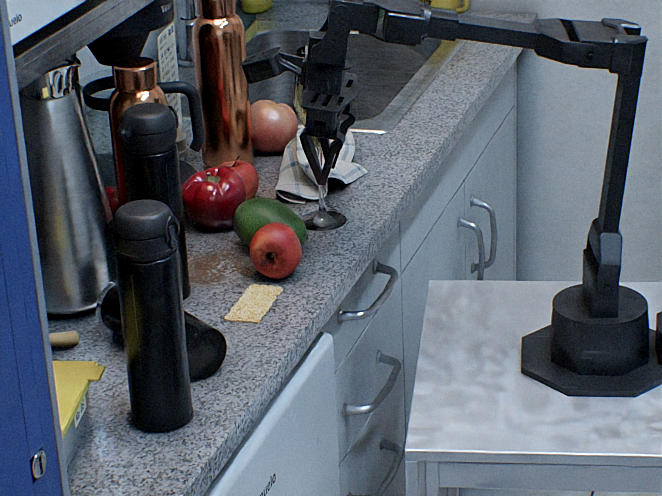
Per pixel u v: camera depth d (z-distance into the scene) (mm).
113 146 2047
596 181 3178
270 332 1917
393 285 2257
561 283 2379
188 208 2178
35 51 1697
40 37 1723
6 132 1332
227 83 2319
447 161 2670
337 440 2086
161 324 1668
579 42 1939
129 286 1653
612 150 2033
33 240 1392
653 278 3222
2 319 1354
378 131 2515
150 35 2869
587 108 3124
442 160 2474
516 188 3238
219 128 2345
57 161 1900
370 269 2301
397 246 2426
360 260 2111
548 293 2351
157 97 2021
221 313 1968
